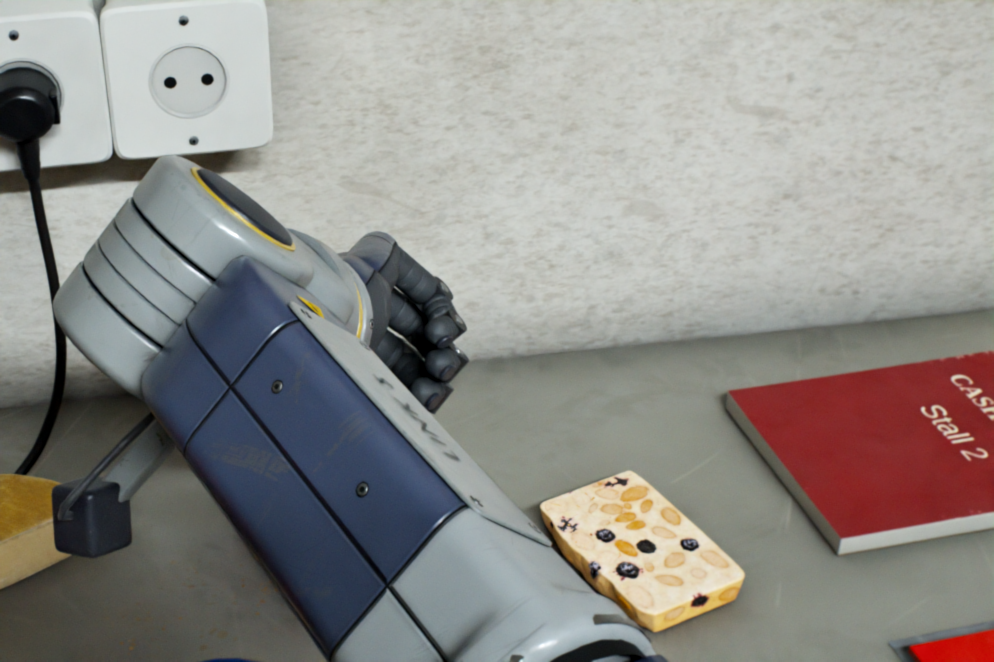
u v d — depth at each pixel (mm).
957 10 820
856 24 819
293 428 406
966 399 835
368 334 567
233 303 438
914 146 865
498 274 885
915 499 766
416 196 850
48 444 864
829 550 754
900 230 896
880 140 860
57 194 827
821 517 762
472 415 866
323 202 847
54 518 551
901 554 749
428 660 352
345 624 372
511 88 819
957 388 844
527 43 806
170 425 439
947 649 682
